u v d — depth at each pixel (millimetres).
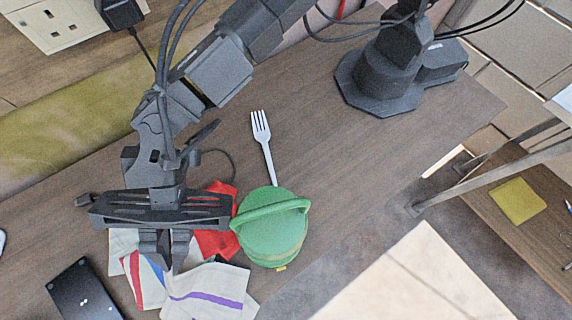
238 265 450
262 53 230
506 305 1194
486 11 1059
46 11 313
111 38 390
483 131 1350
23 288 432
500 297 1206
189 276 372
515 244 965
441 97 592
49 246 457
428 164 528
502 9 361
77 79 407
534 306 1194
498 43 1085
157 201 271
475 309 1185
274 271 447
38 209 482
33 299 426
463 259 1266
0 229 467
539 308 1191
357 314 1170
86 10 316
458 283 1225
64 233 466
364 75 546
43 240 461
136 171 229
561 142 650
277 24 214
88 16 322
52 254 452
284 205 238
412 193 1390
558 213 1012
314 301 1187
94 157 523
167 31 221
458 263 1259
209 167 518
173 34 444
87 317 408
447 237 1305
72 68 390
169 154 213
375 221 1330
